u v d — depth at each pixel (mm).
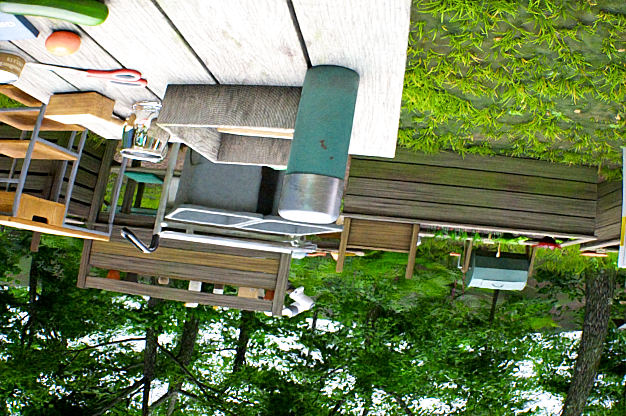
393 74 765
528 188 3462
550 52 1865
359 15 586
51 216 2831
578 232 3381
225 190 1869
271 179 2028
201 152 1083
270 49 715
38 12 520
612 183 3624
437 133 3212
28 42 704
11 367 12325
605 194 3752
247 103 866
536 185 3461
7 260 23263
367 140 1160
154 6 593
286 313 4097
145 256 3756
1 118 2826
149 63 796
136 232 3793
